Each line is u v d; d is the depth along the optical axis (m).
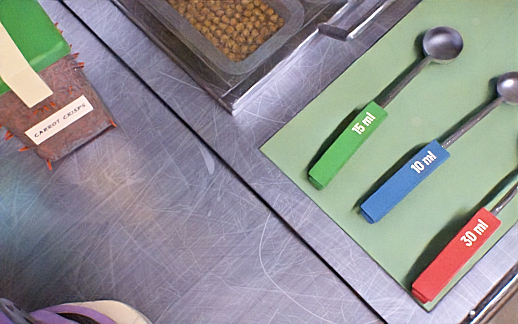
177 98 0.682
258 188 0.638
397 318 0.583
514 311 1.452
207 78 0.657
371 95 0.662
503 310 1.455
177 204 0.640
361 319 0.585
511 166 0.622
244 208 0.632
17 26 0.547
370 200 0.607
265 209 0.630
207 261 0.617
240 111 0.669
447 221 0.609
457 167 0.627
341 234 0.614
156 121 0.674
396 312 0.584
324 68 0.678
